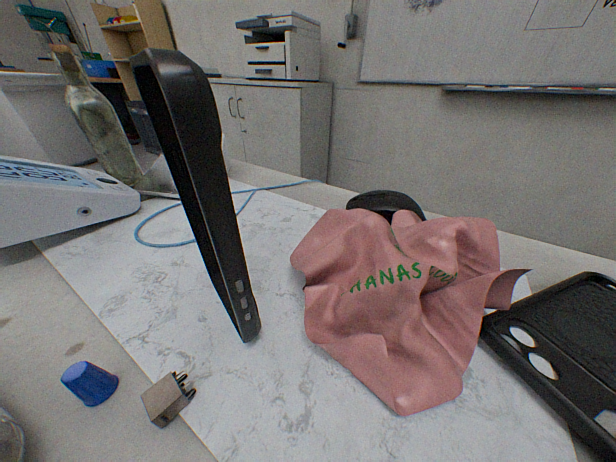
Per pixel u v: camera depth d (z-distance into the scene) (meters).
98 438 0.110
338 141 1.835
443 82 1.286
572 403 0.113
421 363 0.125
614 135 1.068
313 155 1.715
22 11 2.785
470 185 1.480
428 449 0.109
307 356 0.143
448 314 0.147
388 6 1.260
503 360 0.138
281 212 0.298
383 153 1.685
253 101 1.561
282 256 0.223
